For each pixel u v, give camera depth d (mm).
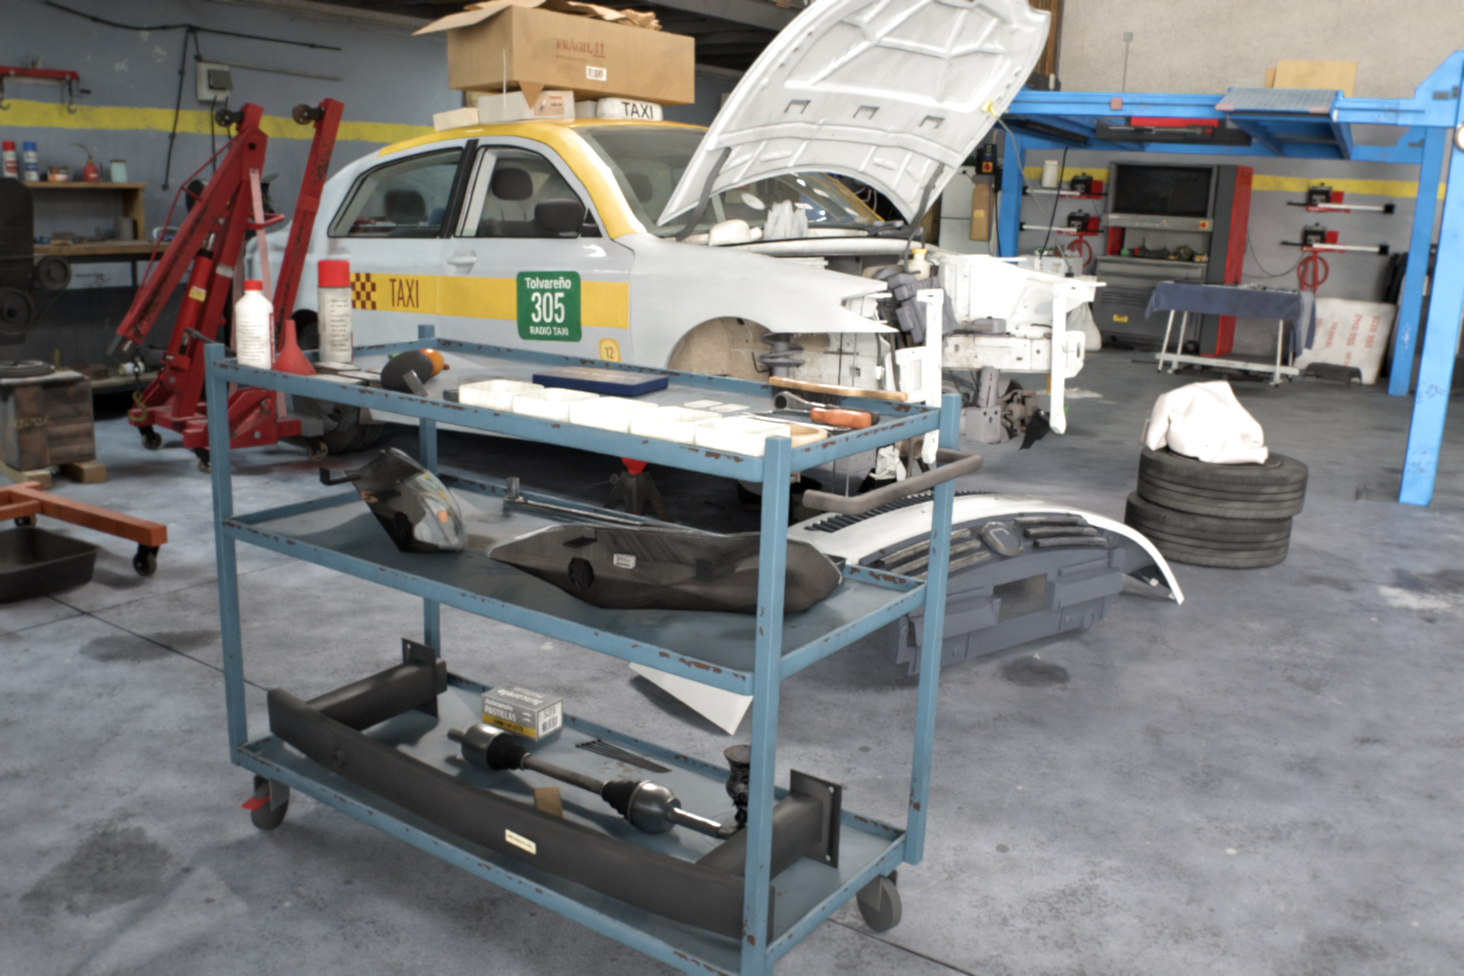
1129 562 4089
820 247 4499
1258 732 3179
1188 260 11485
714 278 4003
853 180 13133
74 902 2222
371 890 2318
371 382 2192
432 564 2221
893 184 5044
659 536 2024
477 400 1950
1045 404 8213
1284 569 4647
